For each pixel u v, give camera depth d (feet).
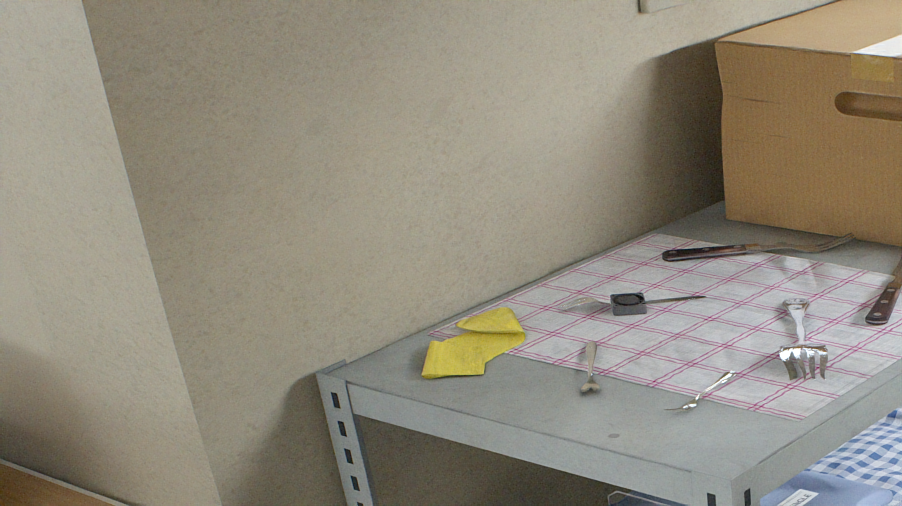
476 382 4.915
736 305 5.401
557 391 4.836
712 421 4.618
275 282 4.804
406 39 4.864
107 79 4.070
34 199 4.553
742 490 4.337
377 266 5.127
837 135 5.718
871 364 4.935
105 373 4.885
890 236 5.869
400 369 5.025
